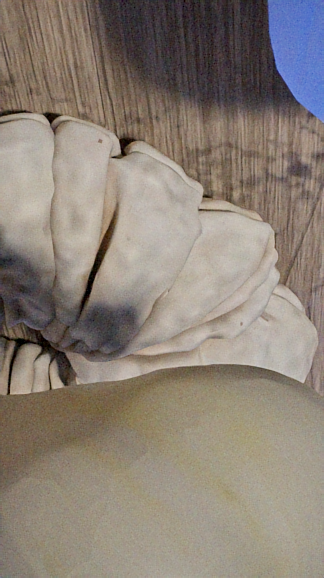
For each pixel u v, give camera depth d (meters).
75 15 0.162
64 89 0.175
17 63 0.171
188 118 0.180
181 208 0.176
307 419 0.089
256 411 0.087
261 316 0.201
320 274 0.214
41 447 0.087
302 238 0.205
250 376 0.092
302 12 0.114
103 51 0.168
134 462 0.083
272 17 0.114
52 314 0.182
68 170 0.167
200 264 0.182
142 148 0.176
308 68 0.120
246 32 0.164
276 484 0.084
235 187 0.194
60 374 0.231
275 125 0.180
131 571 0.078
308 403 0.091
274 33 0.116
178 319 0.186
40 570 0.080
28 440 0.090
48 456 0.085
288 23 0.115
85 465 0.083
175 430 0.086
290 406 0.089
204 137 0.183
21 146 0.167
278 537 0.083
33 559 0.080
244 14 0.161
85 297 0.184
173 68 0.171
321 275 0.215
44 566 0.080
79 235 0.170
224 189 0.194
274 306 0.204
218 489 0.082
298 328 0.206
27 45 0.168
